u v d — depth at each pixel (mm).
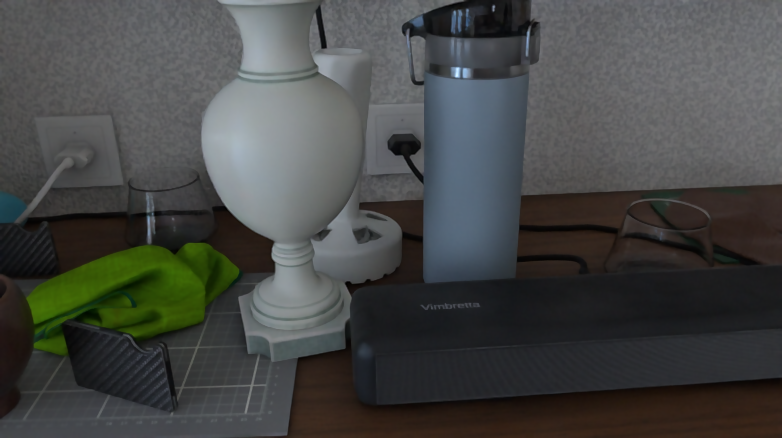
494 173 509
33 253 632
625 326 445
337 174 456
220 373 495
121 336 443
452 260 542
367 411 459
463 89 483
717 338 446
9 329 425
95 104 729
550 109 773
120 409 459
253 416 451
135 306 551
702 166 819
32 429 441
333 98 452
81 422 447
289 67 443
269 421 446
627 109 781
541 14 728
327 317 519
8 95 718
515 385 449
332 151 445
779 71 776
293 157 433
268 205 451
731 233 687
